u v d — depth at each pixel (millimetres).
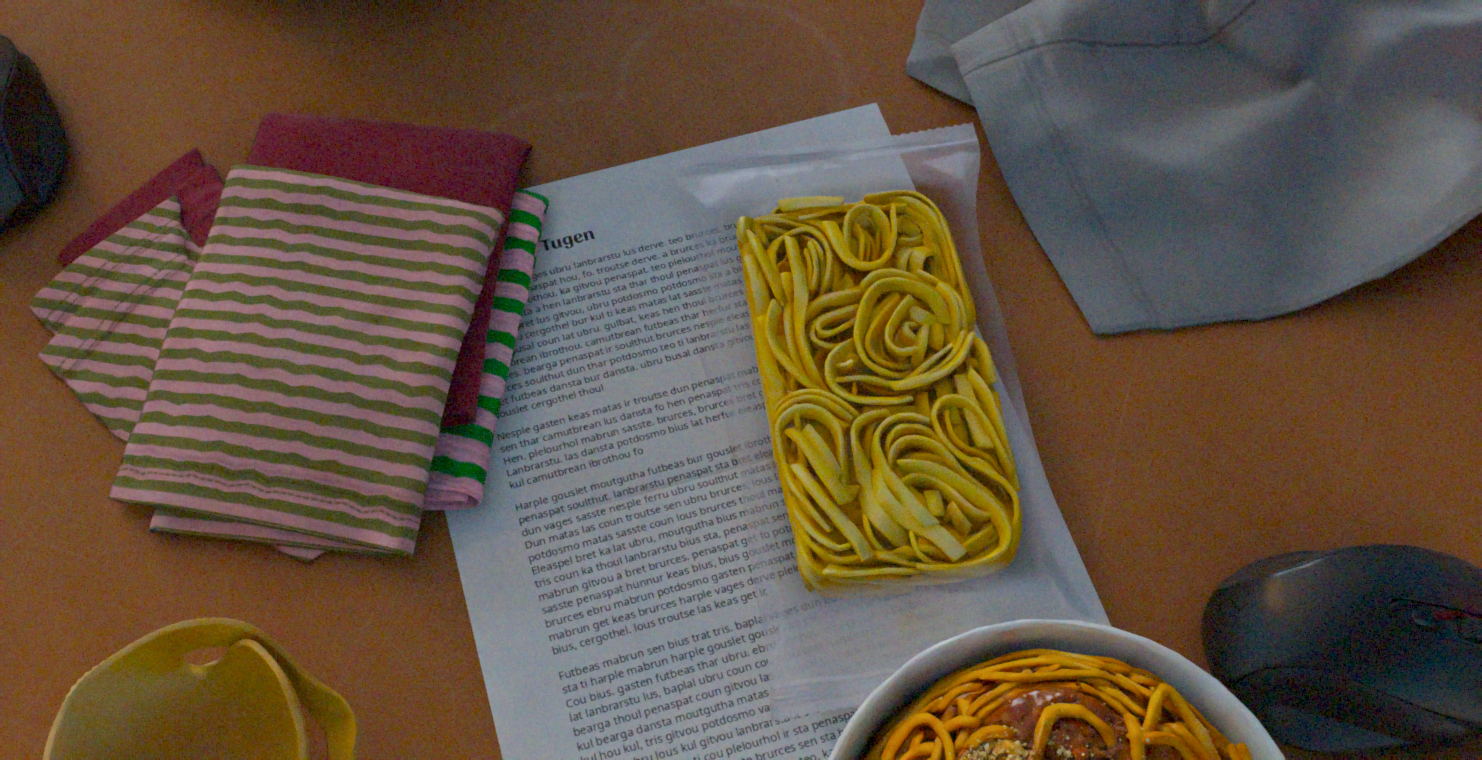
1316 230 643
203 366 597
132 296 624
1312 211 648
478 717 548
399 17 715
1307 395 607
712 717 546
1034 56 665
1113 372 614
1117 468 593
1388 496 584
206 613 570
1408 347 617
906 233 625
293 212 626
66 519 590
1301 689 523
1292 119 654
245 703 540
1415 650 517
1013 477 566
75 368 618
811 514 555
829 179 663
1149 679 497
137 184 670
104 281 633
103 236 652
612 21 711
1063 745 463
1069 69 665
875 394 589
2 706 553
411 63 701
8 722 550
